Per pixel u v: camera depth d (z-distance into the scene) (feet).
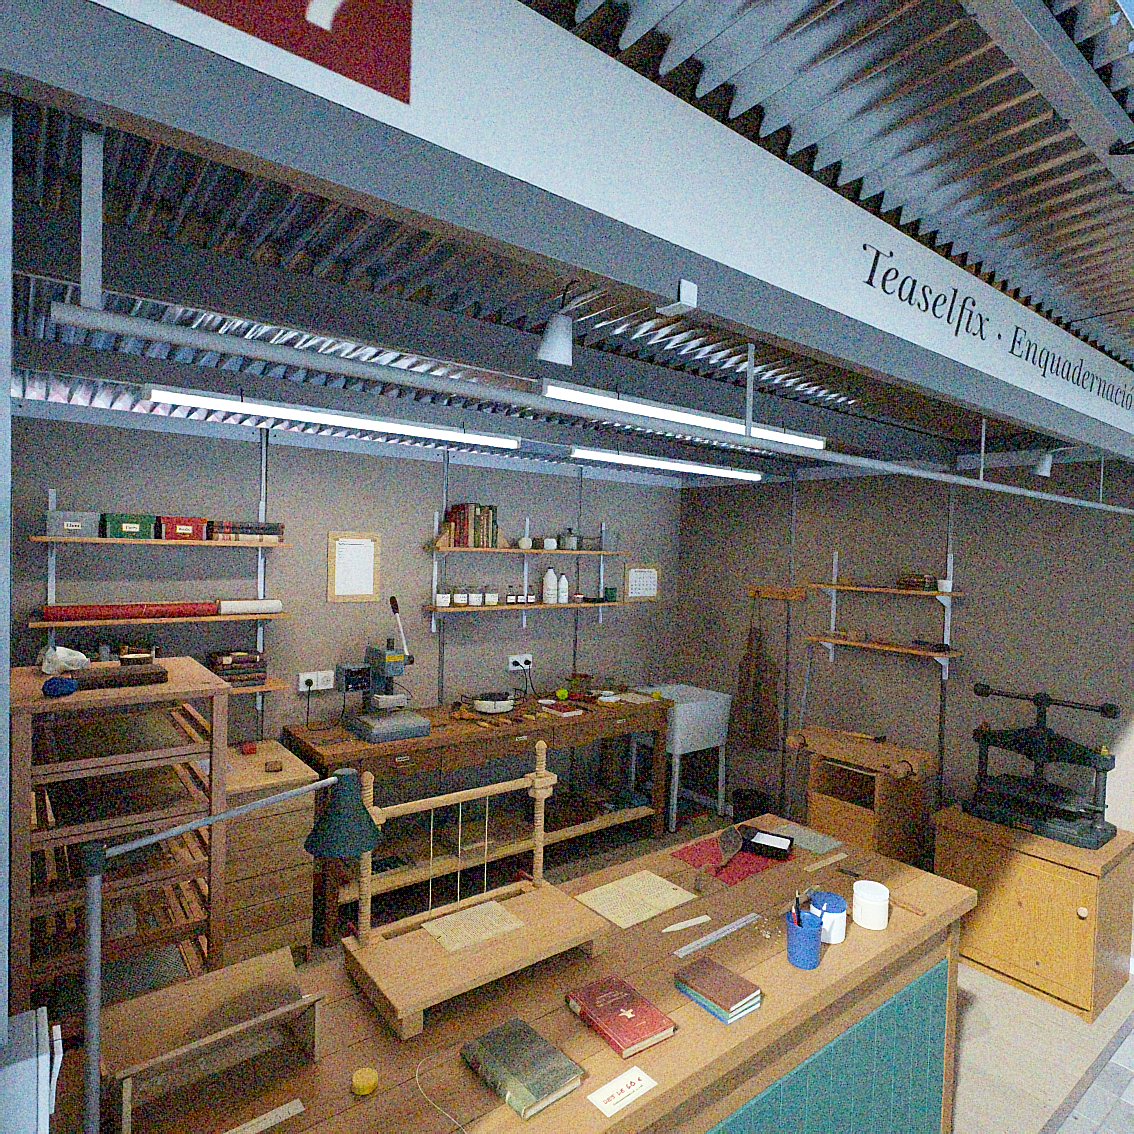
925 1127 6.452
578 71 3.001
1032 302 6.027
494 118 2.760
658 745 14.818
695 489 17.297
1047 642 11.393
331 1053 4.318
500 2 2.755
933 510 12.815
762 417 9.099
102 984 6.015
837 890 6.610
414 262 5.292
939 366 5.101
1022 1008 9.627
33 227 4.475
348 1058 4.278
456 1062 4.270
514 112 2.815
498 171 2.792
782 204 3.899
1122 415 7.755
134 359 7.621
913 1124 6.296
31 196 4.402
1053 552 11.333
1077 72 3.079
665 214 3.351
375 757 10.915
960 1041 8.931
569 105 2.980
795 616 15.069
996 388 5.715
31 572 9.762
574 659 15.796
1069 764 11.149
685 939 5.699
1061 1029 9.217
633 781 16.346
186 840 6.549
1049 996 9.756
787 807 14.506
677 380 8.110
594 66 3.053
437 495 13.533
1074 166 4.067
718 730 15.958
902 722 13.246
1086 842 9.692
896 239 4.660
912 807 12.644
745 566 16.105
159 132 2.124
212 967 6.037
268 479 11.627
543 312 6.447
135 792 6.327
